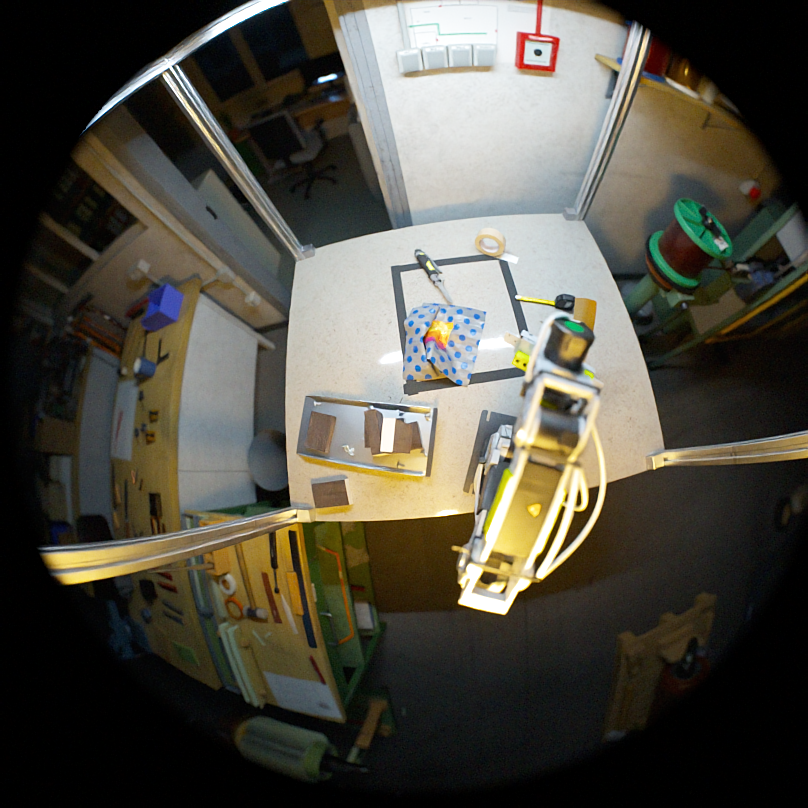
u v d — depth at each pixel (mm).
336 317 818
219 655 607
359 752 628
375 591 1351
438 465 671
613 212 1052
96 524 907
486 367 721
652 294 859
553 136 705
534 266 785
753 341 1174
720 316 837
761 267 511
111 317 1166
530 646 1128
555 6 237
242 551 731
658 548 1167
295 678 583
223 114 1799
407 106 611
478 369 722
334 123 2489
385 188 1092
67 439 927
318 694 558
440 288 779
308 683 575
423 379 733
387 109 611
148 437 819
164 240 852
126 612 1348
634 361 668
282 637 639
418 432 670
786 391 1168
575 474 264
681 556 1108
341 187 2280
